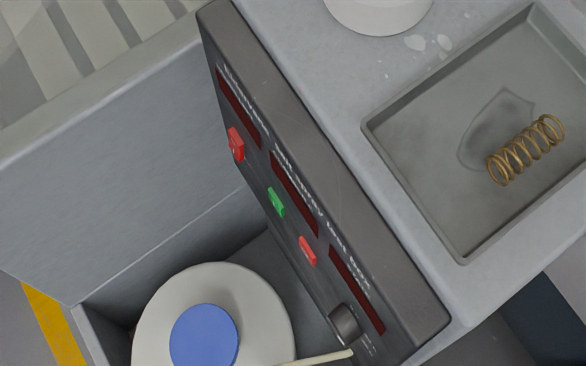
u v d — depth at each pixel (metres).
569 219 0.359
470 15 0.412
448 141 0.378
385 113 0.376
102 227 0.611
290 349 0.685
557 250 0.354
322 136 0.394
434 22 0.411
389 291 0.357
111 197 0.577
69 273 0.642
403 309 0.353
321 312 0.884
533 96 0.387
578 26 0.407
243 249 0.938
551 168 0.370
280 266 0.927
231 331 0.632
